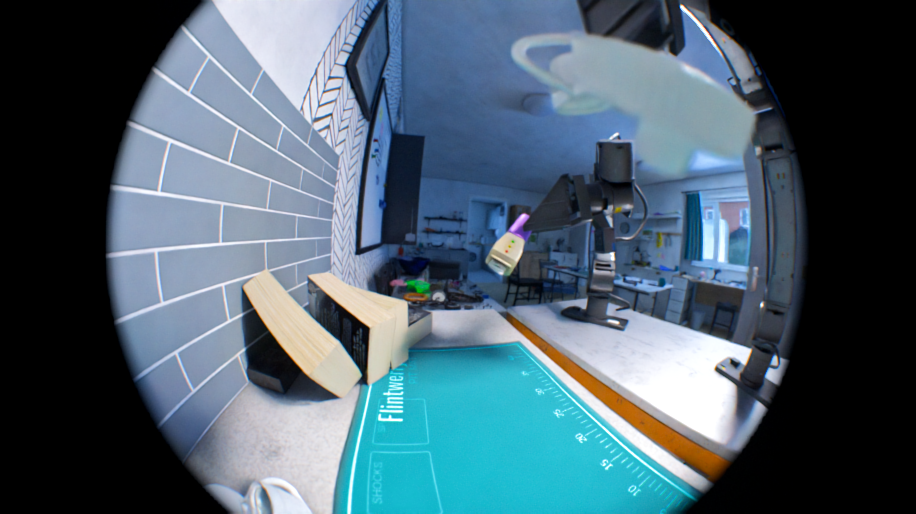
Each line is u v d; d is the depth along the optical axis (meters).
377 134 0.911
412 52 1.058
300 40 0.169
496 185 4.893
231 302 0.151
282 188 0.267
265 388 0.153
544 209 0.281
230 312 0.146
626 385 0.187
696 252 1.833
